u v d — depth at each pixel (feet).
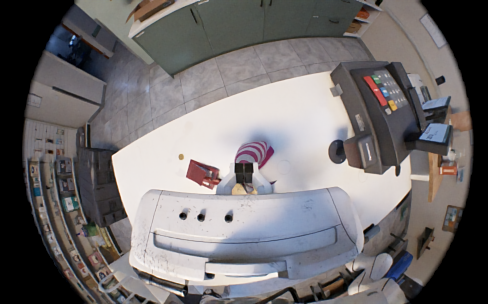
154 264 0.187
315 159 1.439
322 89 1.489
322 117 1.467
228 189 0.402
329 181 1.413
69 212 2.127
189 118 1.536
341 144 1.408
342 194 0.340
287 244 0.259
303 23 3.604
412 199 3.496
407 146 0.779
